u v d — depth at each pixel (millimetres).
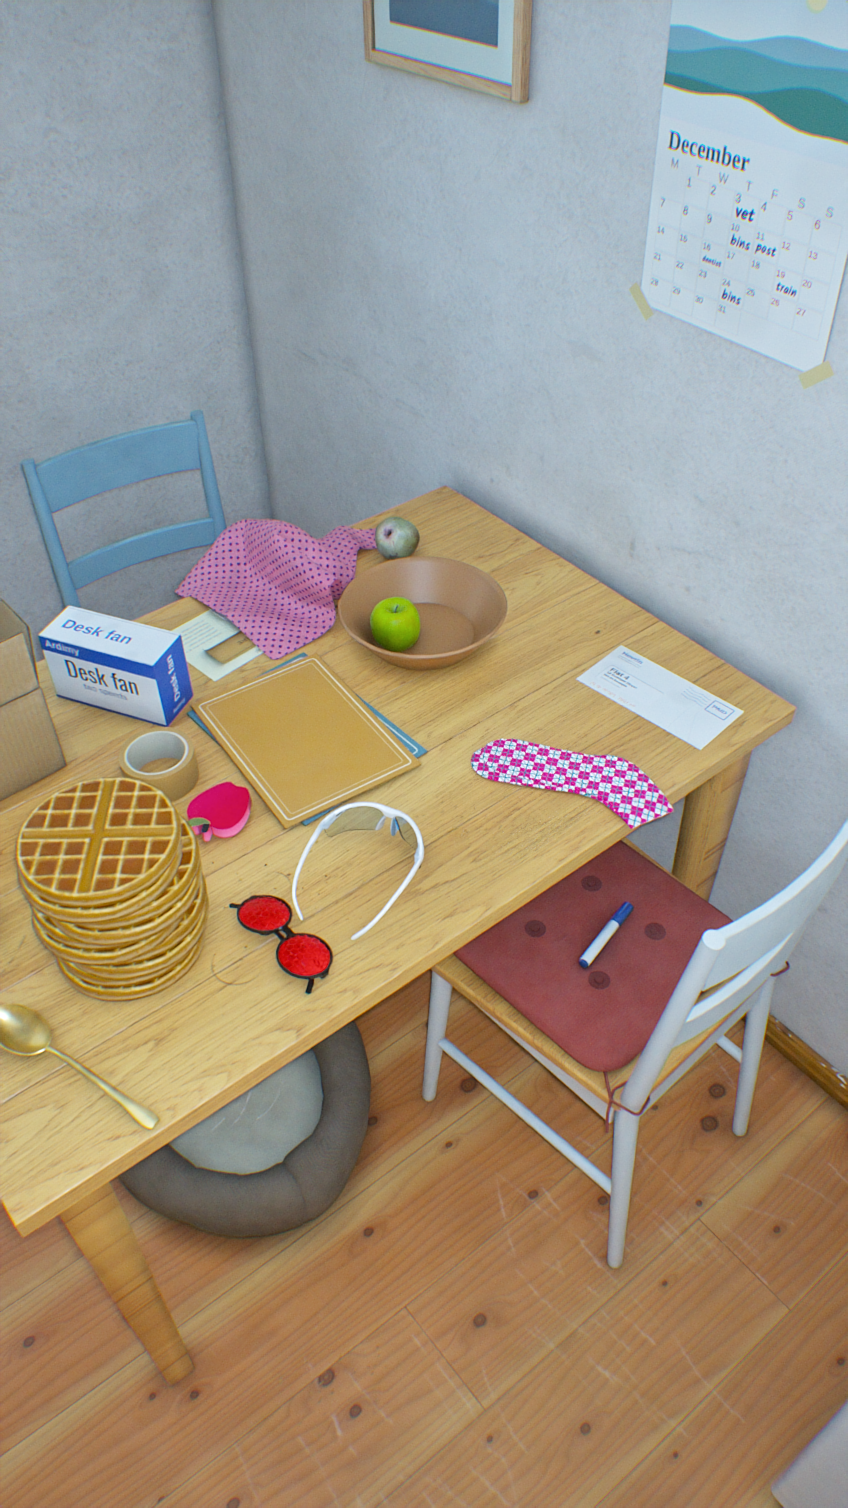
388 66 1668
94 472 1991
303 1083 1944
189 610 1787
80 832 1199
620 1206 1626
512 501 1950
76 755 1549
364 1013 2100
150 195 2114
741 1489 1520
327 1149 1744
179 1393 1624
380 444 2207
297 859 1407
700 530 1622
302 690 1627
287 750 1537
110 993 1246
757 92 1233
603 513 1775
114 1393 1624
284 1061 1225
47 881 1147
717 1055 2023
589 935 1628
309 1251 1778
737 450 1500
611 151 1437
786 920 1246
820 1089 1968
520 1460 1554
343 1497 1523
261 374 2466
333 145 1893
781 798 1741
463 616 1751
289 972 1257
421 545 1910
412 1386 1629
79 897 1133
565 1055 1520
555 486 1839
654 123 1364
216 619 1766
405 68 1640
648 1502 1512
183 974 1277
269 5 1854
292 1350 1668
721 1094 1966
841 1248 1763
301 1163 1723
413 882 1377
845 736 1576
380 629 1657
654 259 1460
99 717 1605
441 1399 1615
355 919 1337
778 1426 1577
